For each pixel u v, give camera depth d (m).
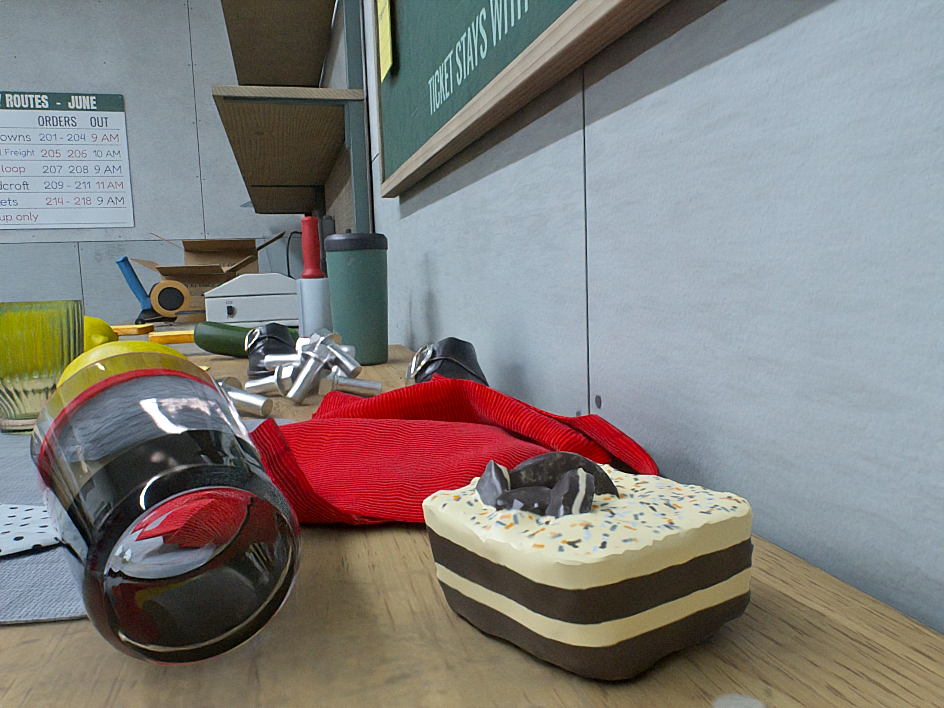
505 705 0.188
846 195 0.250
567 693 0.192
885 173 0.234
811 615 0.230
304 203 3.340
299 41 2.163
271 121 1.592
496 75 0.546
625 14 0.353
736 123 0.307
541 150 0.531
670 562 0.191
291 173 2.382
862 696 0.186
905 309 0.230
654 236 0.380
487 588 0.209
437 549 0.229
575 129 0.469
